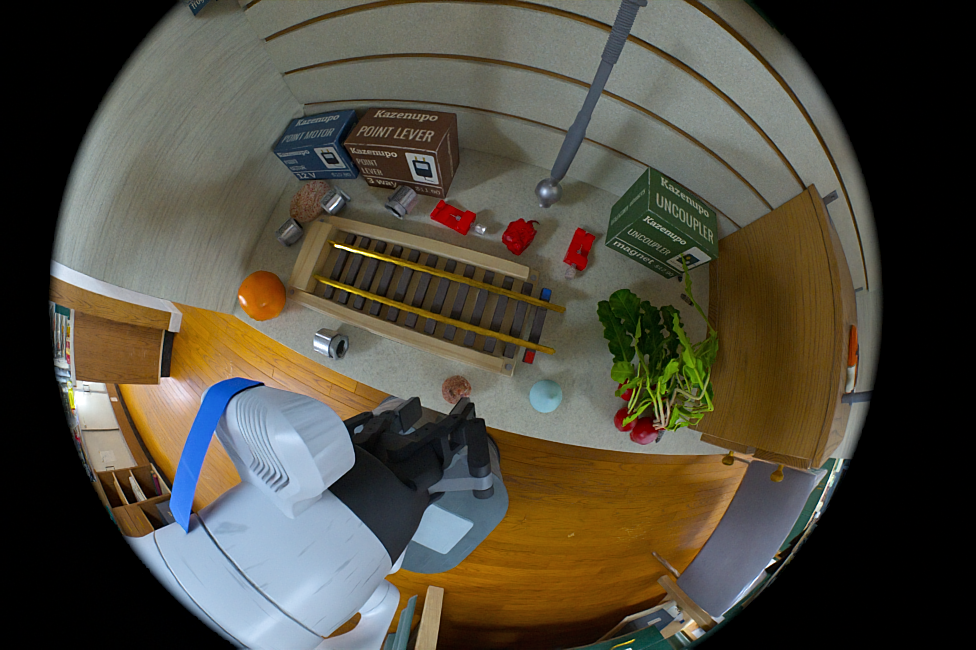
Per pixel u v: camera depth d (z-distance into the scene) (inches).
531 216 12.61
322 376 33.42
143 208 4.07
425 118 9.62
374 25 5.86
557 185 10.82
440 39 6.59
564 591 24.28
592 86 5.18
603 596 22.62
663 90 5.43
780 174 4.20
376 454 5.10
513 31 5.64
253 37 4.61
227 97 5.95
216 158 7.41
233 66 4.96
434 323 10.92
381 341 11.60
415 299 11.13
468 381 11.21
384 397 32.84
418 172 10.91
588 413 10.76
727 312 9.64
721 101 4.04
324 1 4.03
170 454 28.40
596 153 10.49
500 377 11.21
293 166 11.90
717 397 8.71
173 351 34.14
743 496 14.43
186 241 7.38
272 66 7.26
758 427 5.13
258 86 7.36
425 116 9.65
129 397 30.44
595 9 3.58
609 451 30.49
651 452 10.13
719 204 8.82
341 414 32.38
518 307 10.98
